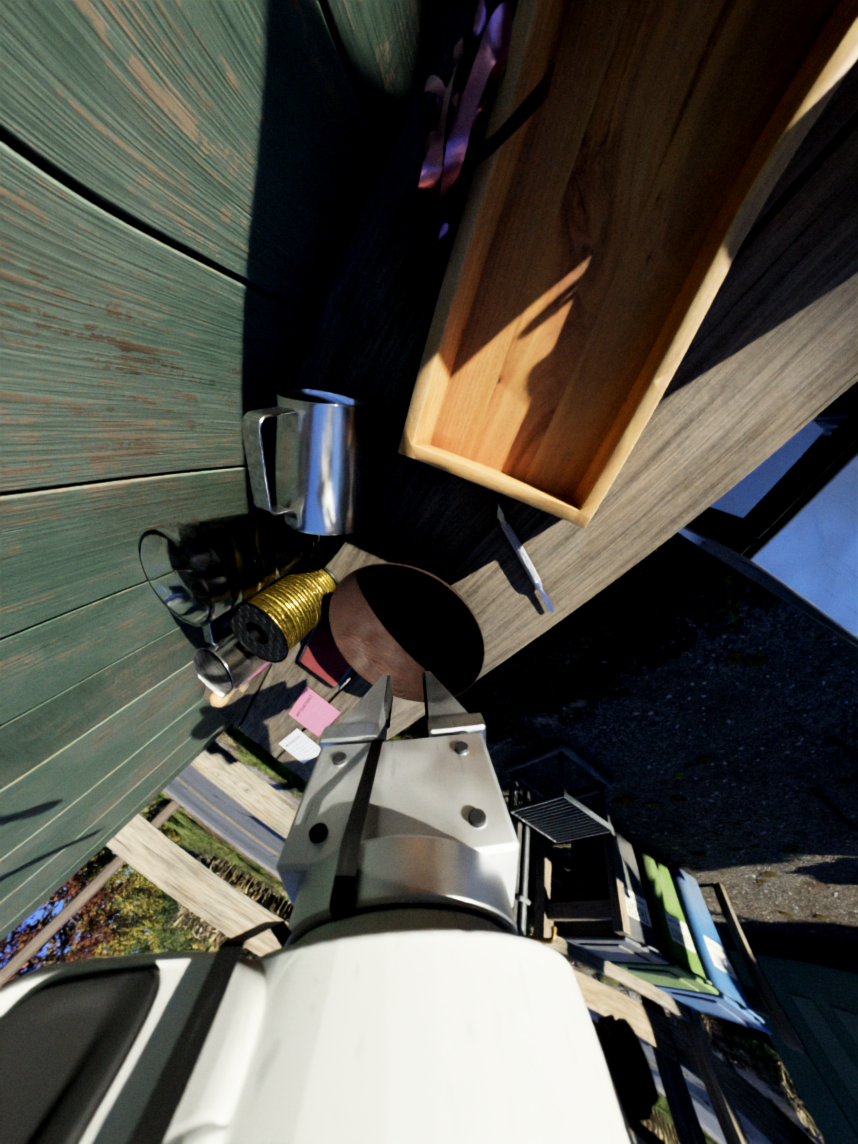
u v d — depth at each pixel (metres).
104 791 0.497
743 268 0.143
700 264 0.132
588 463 0.209
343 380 0.247
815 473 0.245
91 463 0.165
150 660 0.372
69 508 0.169
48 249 0.095
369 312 0.218
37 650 0.207
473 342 0.199
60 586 0.195
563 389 0.194
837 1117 1.365
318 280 0.208
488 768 0.106
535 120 0.136
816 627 0.888
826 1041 1.446
